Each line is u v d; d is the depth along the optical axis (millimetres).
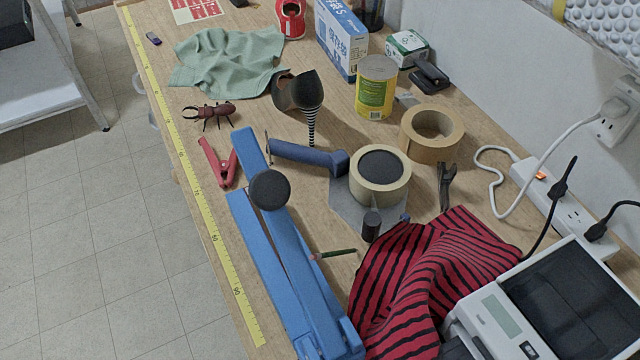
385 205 674
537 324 444
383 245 630
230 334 1367
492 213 678
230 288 602
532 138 745
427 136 787
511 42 706
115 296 1450
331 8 855
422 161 739
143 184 1762
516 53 706
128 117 2022
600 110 546
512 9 678
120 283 1481
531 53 677
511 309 461
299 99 671
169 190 1740
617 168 612
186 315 1408
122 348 1338
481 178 723
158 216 1660
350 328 475
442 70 906
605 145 616
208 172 737
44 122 2009
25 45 2029
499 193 703
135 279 1491
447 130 768
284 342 553
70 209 1684
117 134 1950
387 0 993
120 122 2000
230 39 960
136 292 1460
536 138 736
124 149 1889
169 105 849
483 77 800
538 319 447
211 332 1371
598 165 640
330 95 863
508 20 694
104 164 1834
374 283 596
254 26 1028
